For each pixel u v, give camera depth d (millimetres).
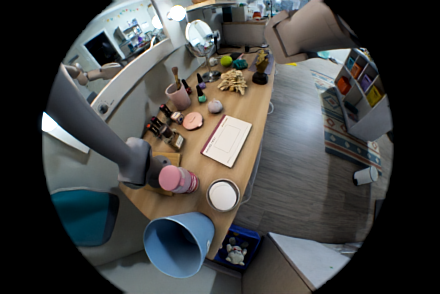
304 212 727
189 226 139
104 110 202
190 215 195
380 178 482
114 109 266
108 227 205
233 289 373
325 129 1011
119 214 339
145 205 282
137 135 389
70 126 51
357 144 806
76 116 55
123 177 174
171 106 453
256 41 625
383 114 341
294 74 1540
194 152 335
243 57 566
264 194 888
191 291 295
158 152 345
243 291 339
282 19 81
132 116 343
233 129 334
